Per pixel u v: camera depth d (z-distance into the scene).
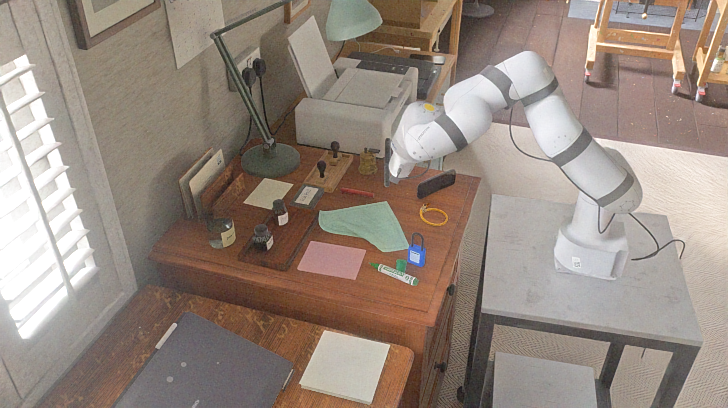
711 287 2.601
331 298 1.428
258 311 1.492
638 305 1.345
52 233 1.177
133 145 1.487
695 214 2.995
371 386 1.305
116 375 1.343
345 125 1.977
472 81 1.204
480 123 1.173
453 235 1.600
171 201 1.688
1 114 1.027
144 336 1.429
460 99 1.187
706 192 3.140
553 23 4.981
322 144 2.045
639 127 3.666
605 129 3.647
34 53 1.106
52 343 1.288
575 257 1.402
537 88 1.182
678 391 1.358
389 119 1.973
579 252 1.390
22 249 1.189
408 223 1.635
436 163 2.890
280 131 2.170
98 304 1.405
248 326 1.454
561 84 4.115
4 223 1.248
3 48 1.046
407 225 1.628
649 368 2.267
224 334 1.322
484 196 3.101
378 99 2.048
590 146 1.145
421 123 1.213
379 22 1.512
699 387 2.204
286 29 2.185
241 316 1.479
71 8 1.215
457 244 1.581
